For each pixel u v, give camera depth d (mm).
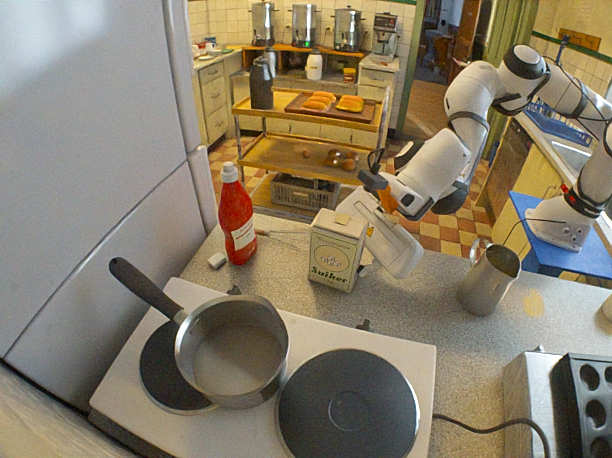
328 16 2518
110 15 303
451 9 6892
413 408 333
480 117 589
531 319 516
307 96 1693
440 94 4859
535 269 801
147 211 507
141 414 318
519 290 575
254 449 302
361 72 2312
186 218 640
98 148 365
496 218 1866
